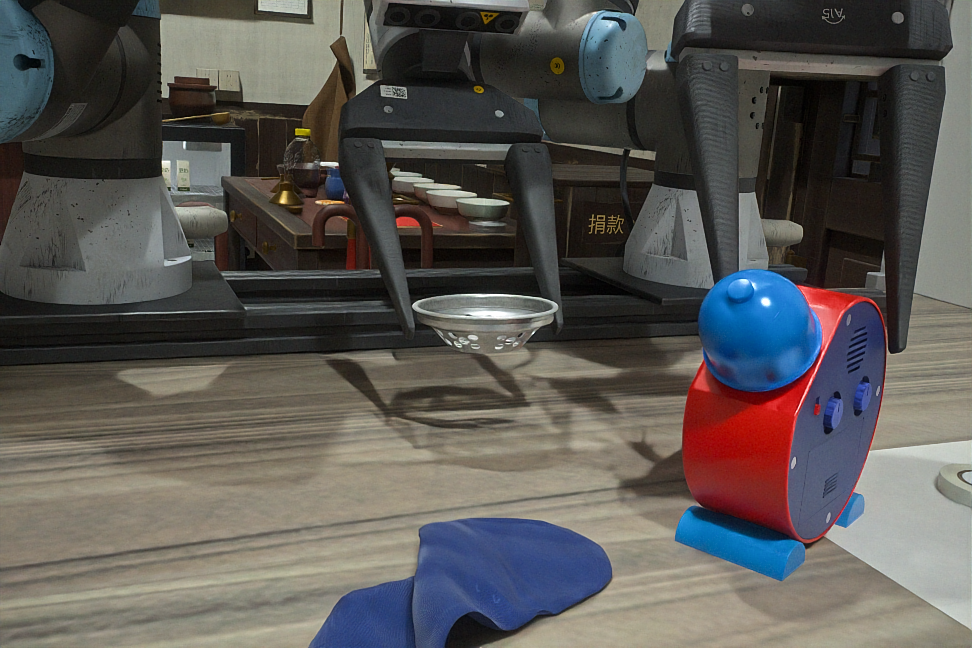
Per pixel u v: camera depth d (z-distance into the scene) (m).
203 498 0.442
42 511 0.419
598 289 0.911
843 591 0.393
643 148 0.880
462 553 0.373
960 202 1.007
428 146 0.593
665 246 0.843
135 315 0.621
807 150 1.511
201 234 0.724
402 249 2.165
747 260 0.844
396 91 0.597
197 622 0.342
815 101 1.491
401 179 2.885
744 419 0.391
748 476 0.396
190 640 0.331
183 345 0.651
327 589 0.370
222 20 4.112
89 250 0.630
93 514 0.419
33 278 0.630
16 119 0.499
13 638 0.326
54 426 0.518
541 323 0.506
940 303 1.019
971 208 0.994
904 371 0.738
